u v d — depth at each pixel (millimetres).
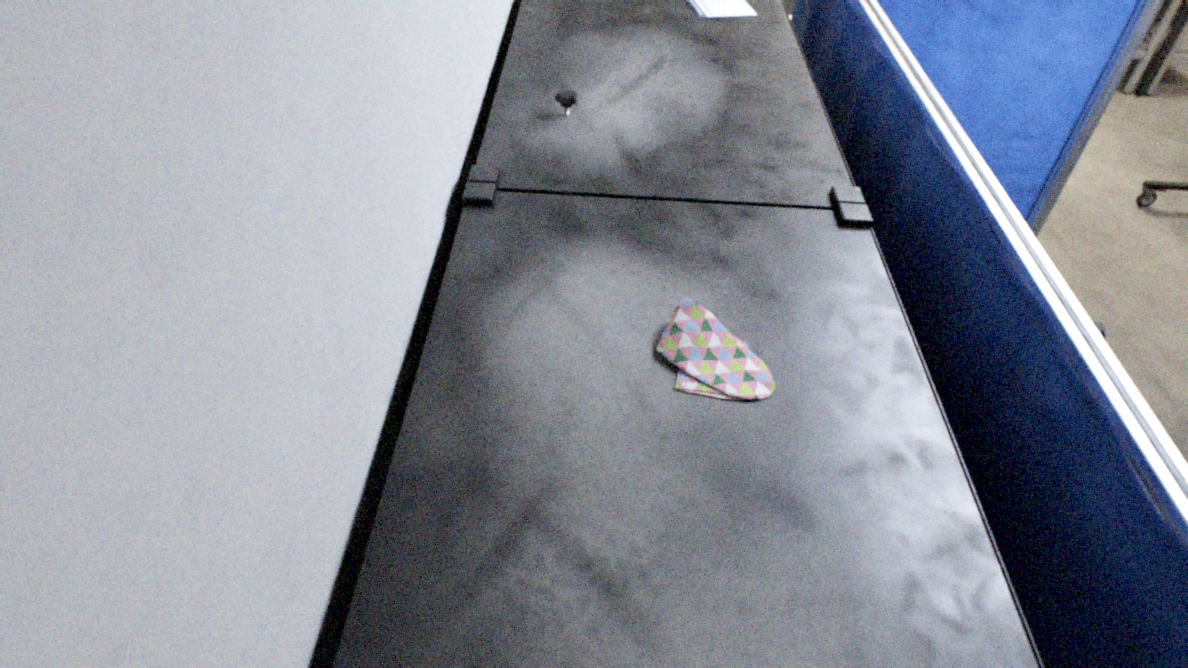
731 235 862
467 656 507
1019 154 1926
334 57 500
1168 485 579
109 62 274
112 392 287
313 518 512
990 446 799
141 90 294
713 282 800
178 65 318
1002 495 768
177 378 332
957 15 1695
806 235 867
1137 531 579
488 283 786
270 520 441
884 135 1119
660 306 769
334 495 552
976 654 520
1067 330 705
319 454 516
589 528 580
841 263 832
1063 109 1840
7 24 226
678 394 683
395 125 657
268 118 406
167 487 329
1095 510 625
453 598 536
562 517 586
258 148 397
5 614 240
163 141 310
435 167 827
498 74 1275
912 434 659
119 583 298
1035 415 716
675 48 1230
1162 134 4911
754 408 674
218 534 378
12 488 239
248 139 385
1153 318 3574
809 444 647
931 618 537
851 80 1285
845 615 537
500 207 886
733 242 853
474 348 716
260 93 395
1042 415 706
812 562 566
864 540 581
